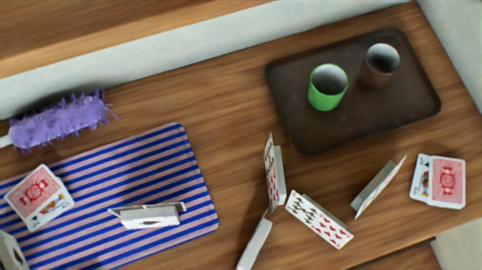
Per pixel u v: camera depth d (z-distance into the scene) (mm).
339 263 860
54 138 941
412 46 1026
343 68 1000
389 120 958
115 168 917
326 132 947
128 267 854
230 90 983
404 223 887
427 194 899
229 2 433
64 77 903
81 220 880
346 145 927
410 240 876
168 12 420
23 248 860
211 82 989
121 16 418
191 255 863
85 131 947
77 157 924
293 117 958
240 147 938
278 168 857
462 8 928
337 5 992
